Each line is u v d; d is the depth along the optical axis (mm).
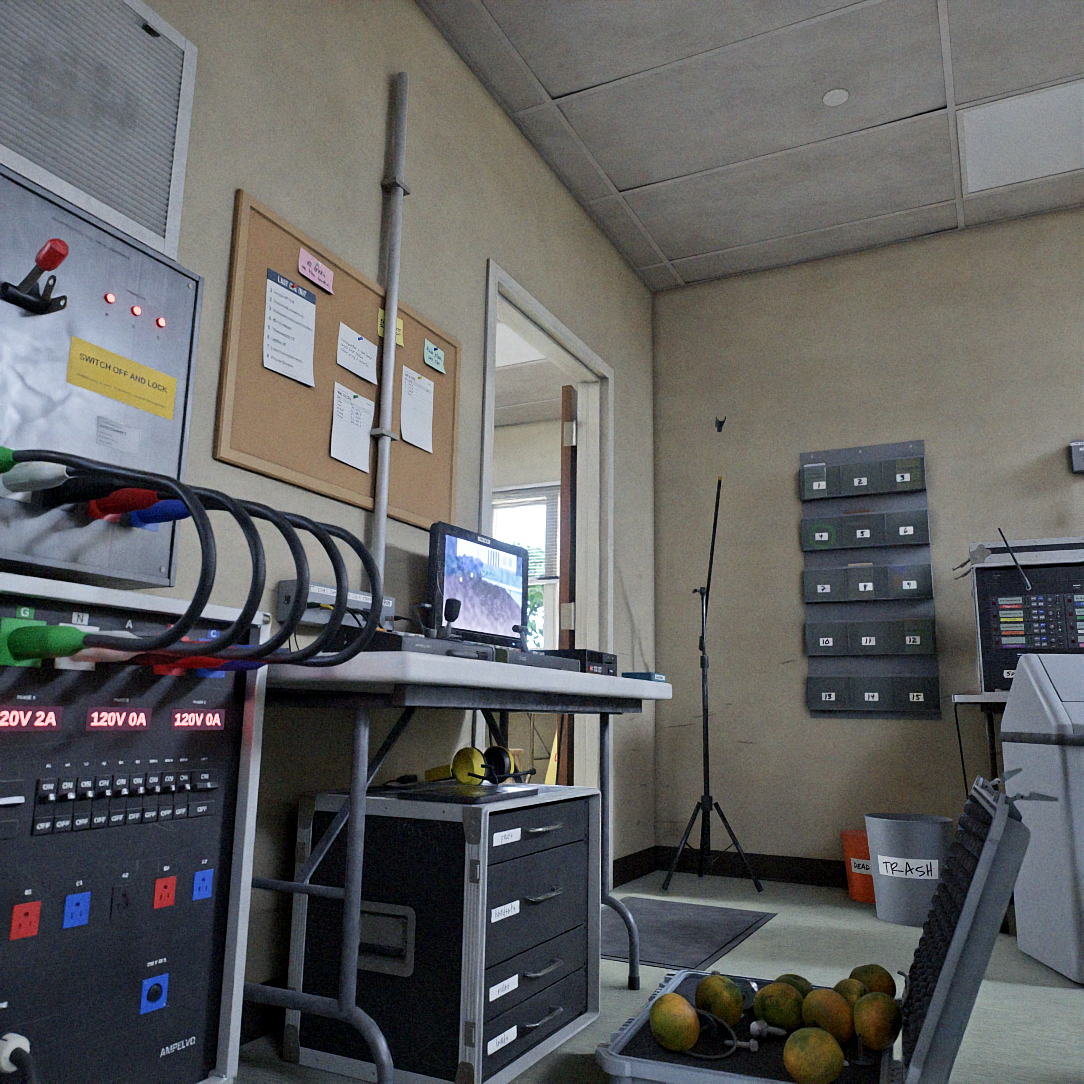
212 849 1334
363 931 1696
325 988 1696
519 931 1737
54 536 1335
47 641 1045
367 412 2282
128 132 1607
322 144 2223
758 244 3979
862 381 3910
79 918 1136
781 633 3874
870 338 3928
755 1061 1337
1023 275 3693
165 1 1809
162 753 1267
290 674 1425
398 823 1688
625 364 4037
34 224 1341
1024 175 3448
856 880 3336
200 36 1887
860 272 3999
